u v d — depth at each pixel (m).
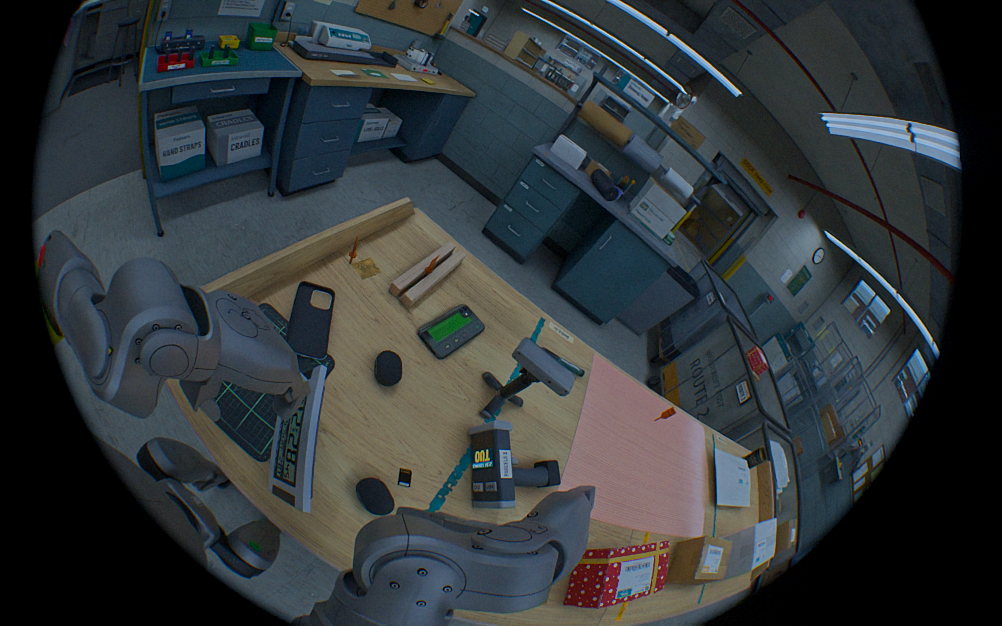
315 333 0.414
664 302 2.327
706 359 1.584
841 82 1.118
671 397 1.618
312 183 1.691
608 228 2.076
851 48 0.712
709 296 2.054
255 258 1.176
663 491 0.408
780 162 3.312
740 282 4.086
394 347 0.491
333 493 0.220
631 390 0.696
